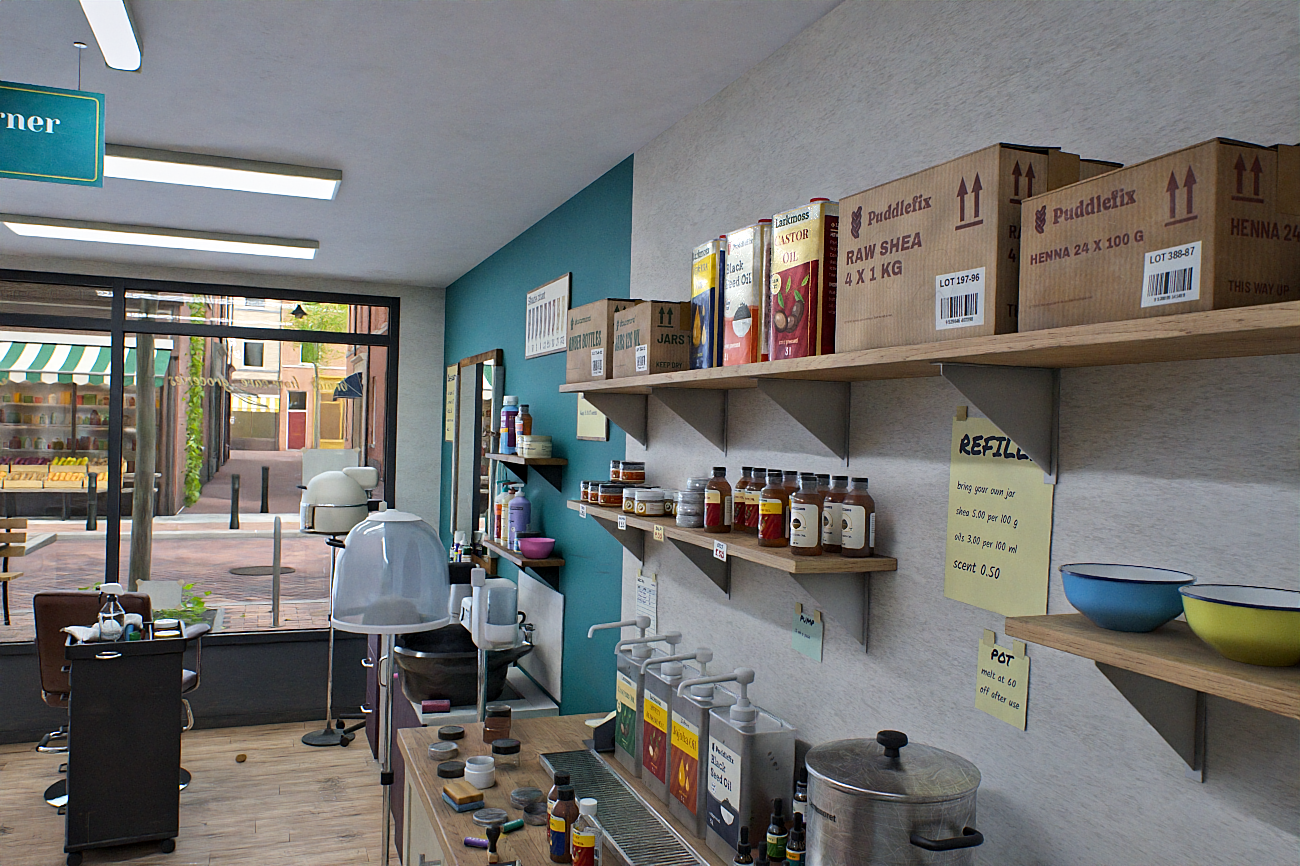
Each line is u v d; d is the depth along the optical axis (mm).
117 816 3737
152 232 4151
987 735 1414
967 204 1169
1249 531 1047
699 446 2369
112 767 3726
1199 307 867
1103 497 1229
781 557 1593
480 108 2486
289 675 5539
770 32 1965
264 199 3582
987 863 1408
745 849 1690
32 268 5033
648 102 2405
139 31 2048
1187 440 1120
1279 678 852
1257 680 843
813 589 1664
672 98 2371
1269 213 870
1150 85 1178
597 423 3062
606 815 1993
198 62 2217
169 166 3005
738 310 1837
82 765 3682
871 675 1684
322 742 5157
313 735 5254
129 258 5012
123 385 5245
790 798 1805
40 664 4256
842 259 1402
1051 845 1296
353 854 3867
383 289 5654
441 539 5707
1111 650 972
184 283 5303
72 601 4193
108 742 3719
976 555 1440
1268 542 1027
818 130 1889
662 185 2632
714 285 1941
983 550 1426
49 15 1978
